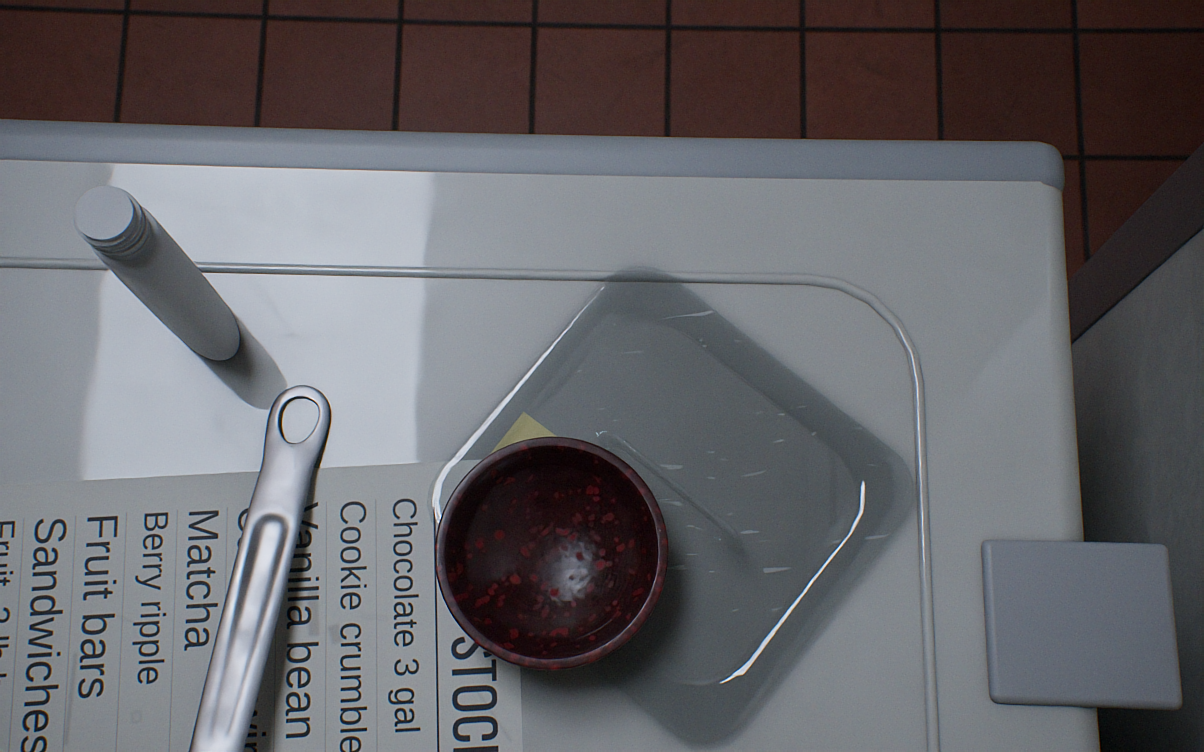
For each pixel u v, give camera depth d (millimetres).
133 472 673
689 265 699
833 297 695
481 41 1672
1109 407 886
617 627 623
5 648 652
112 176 709
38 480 672
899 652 653
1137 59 1668
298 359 686
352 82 1659
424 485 671
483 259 699
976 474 674
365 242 701
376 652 652
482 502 643
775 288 696
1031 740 644
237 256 699
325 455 675
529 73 1663
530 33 1675
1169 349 796
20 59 1663
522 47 1671
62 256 698
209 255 699
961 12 1683
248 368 685
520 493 649
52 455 675
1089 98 1656
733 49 1671
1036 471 674
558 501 651
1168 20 1680
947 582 661
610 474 641
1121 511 864
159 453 675
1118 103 1655
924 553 663
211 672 628
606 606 635
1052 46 1672
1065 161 1637
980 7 1684
